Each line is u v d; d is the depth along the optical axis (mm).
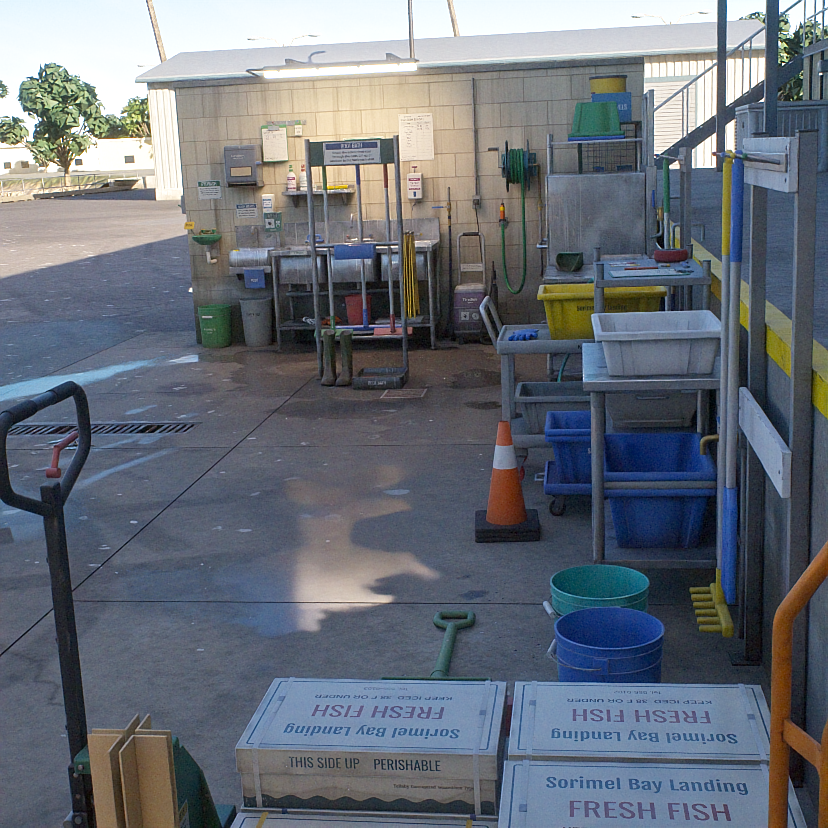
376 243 8953
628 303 5844
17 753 3529
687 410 5104
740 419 3768
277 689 2862
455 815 2554
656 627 3365
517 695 2774
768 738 2525
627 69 10233
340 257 8890
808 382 2954
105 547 5389
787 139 2851
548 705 2718
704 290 4877
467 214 10668
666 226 6409
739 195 3357
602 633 3479
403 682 2869
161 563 5141
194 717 3707
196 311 11181
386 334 9156
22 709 3815
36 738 3617
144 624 4471
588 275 7335
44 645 4317
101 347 11271
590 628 3472
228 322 10945
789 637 1653
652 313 4498
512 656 4047
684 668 3896
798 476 3007
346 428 7507
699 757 2461
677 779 2380
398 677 3701
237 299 11106
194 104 10771
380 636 4263
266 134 10712
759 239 3630
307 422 7724
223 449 7107
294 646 4209
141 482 6456
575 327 5921
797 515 3028
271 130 10692
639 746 2516
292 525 5587
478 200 10580
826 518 2842
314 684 2880
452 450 6842
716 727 2582
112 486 6402
